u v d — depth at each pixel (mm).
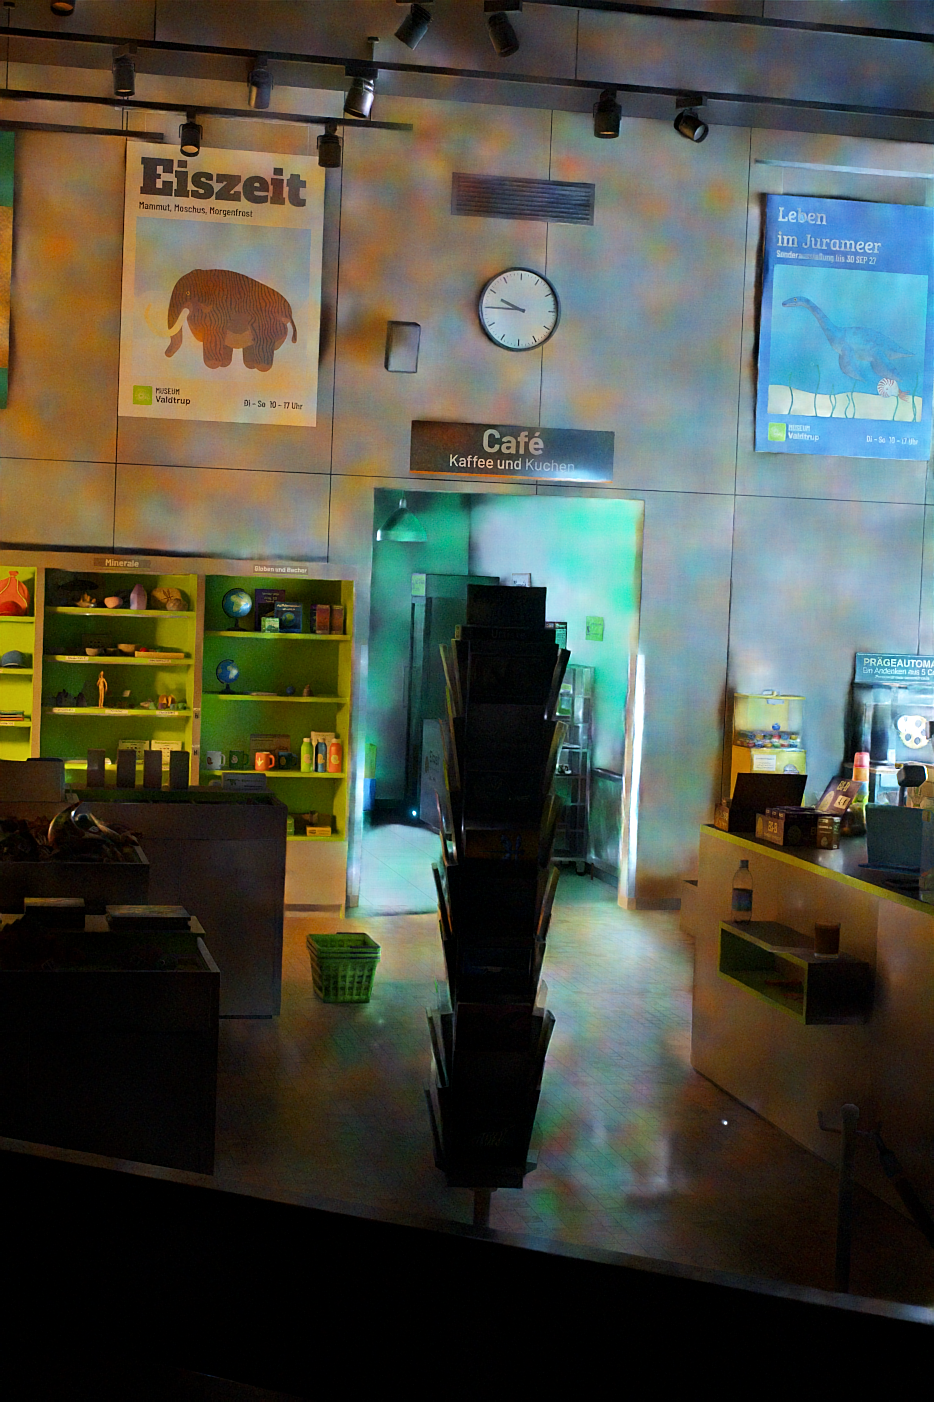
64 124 12085
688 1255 6162
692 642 13005
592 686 14398
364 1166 6975
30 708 12197
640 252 12814
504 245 12641
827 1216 6613
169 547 12327
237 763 12239
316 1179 6799
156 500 12298
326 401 12471
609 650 14274
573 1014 9661
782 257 12961
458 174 12551
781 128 12910
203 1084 5233
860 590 13212
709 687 13042
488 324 12614
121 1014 5183
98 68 12081
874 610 13238
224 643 12406
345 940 10047
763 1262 6124
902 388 13163
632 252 12804
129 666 12300
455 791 4503
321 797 12569
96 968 5494
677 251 12861
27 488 12145
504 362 12677
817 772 13215
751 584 13064
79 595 12135
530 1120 4547
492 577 17283
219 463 12361
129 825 9095
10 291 12071
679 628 12984
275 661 12473
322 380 12460
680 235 12860
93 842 7496
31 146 12054
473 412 12654
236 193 12267
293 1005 9611
